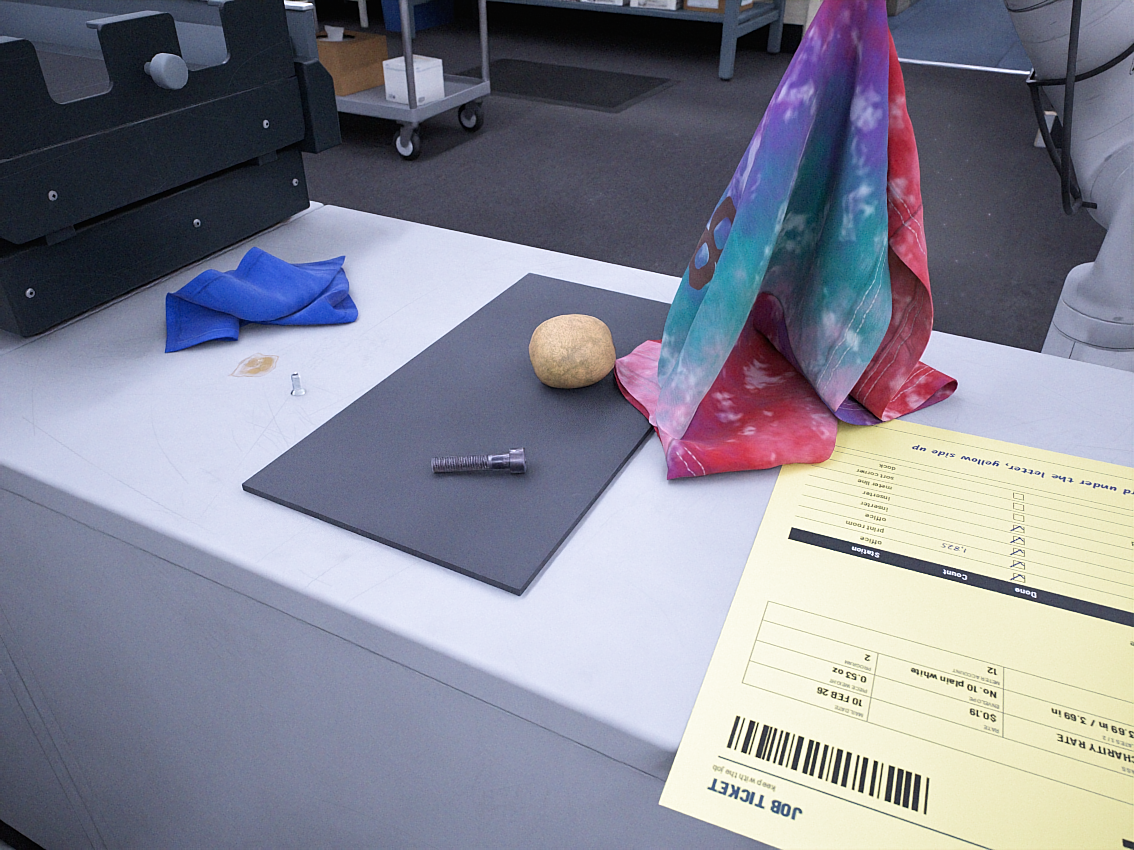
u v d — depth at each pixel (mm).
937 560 404
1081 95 793
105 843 748
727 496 443
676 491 446
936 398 518
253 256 601
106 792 675
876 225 433
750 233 431
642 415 497
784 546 411
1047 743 322
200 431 489
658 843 360
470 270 670
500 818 411
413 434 480
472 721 381
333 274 630
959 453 473
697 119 3269
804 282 491
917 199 438
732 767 314
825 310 460
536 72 3860
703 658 356
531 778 381
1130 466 465
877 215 431
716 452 448
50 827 807
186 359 556
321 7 5269
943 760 316
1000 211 2480
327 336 582
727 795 305
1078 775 312
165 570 445
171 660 497
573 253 2223
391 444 472
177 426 493
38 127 518
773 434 462
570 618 374
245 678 464
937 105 3448
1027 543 413
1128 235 816
